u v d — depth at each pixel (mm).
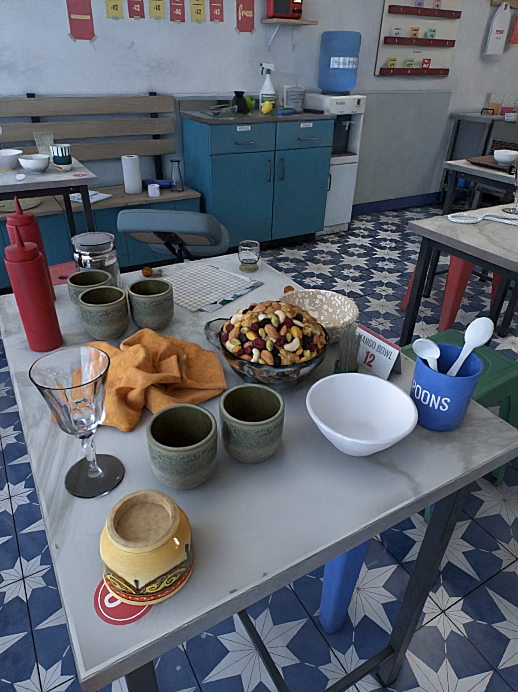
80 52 2549
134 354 706
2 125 2483
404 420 596
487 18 3798
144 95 2802
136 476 565
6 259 712
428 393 622
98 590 444
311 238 3502
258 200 3046
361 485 561
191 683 1028
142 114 2848
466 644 1110
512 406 1337
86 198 1944
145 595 425
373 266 3103
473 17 3725
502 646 1108
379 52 3442
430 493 554
